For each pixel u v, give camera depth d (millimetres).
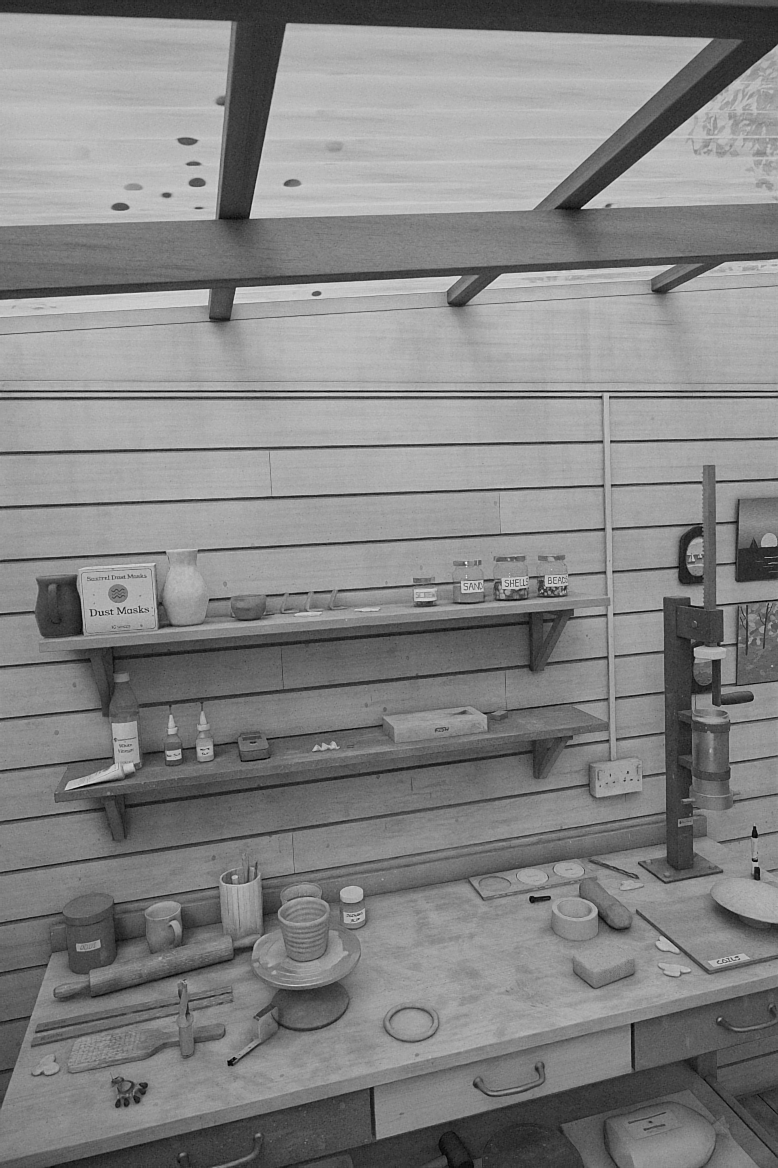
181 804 1790
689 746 1933
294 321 1785
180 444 1728
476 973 1565
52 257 1115
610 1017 1418
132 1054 1351
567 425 1980
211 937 1752
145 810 1769
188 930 1788
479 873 1987
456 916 1794
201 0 554
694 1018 1506
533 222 1309
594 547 2028
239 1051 1364
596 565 2034
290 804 1860
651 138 1097
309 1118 1306
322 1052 1351
